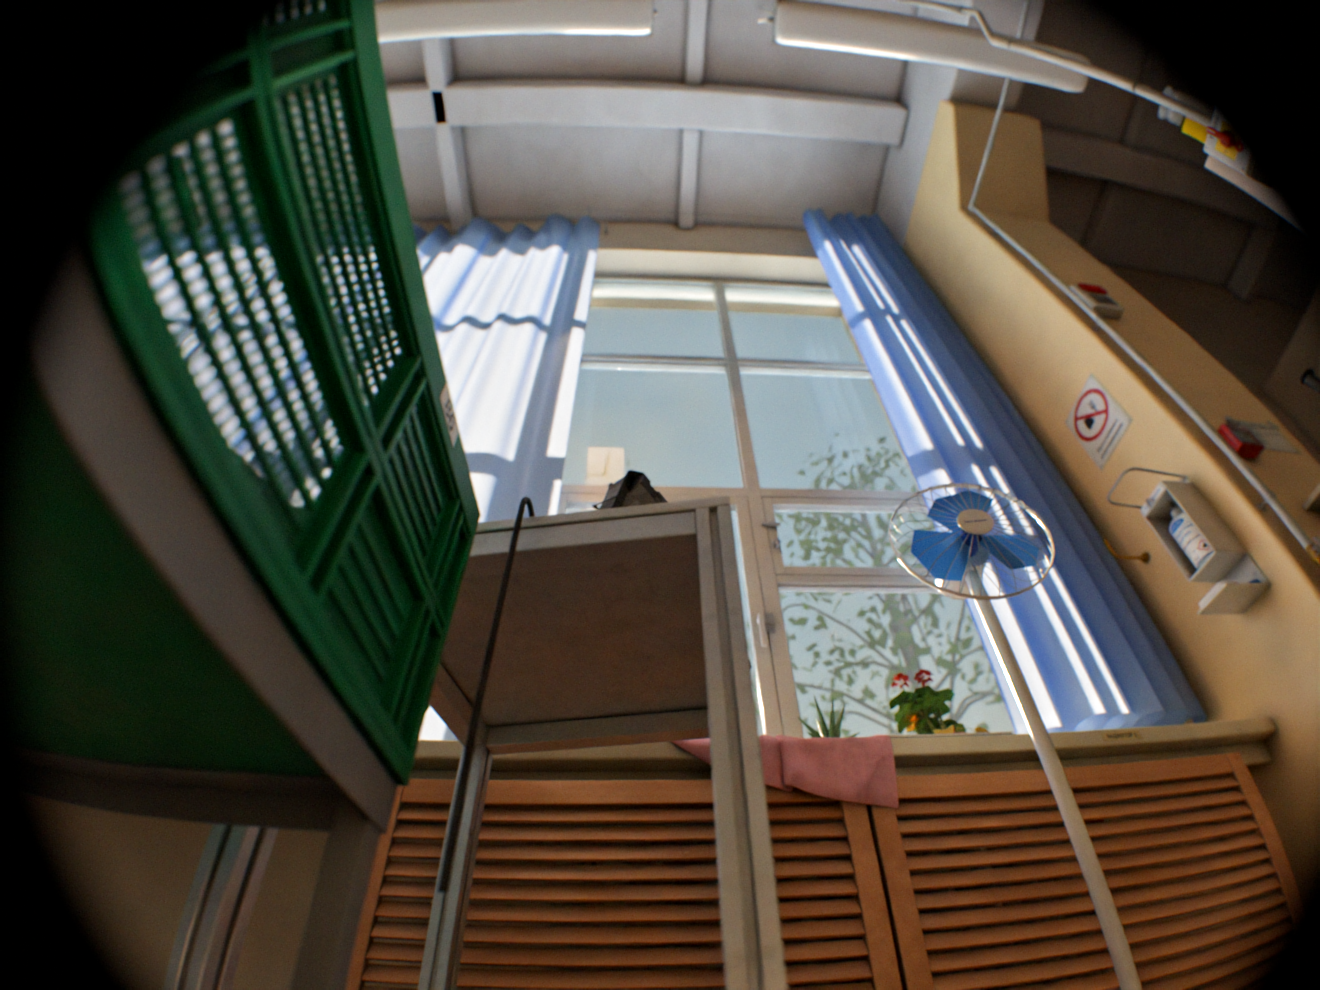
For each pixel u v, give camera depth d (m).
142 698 0.320
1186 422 1.574
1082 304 1.982
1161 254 4.190
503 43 3.218
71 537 0.225
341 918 0.339
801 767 1.124
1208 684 1.460
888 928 0.961
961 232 2.761
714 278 3.837
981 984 0.907
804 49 3.305
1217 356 3.353
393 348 0.412
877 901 0.990
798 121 3.411
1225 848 1.054
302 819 0.400
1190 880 1.023
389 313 0.407
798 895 0.997
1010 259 2.369
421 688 0.472
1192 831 1.086
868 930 0.959
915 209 3.260
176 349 0.198
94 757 0.382
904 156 3.481
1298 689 1.188
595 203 3.952
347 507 0.356
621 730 1.001
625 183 3.866
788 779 1.097
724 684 0.528
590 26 1.917
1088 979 0.913
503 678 0.927
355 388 0.345
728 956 0.388
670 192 3.920
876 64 3.360
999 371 2.494
